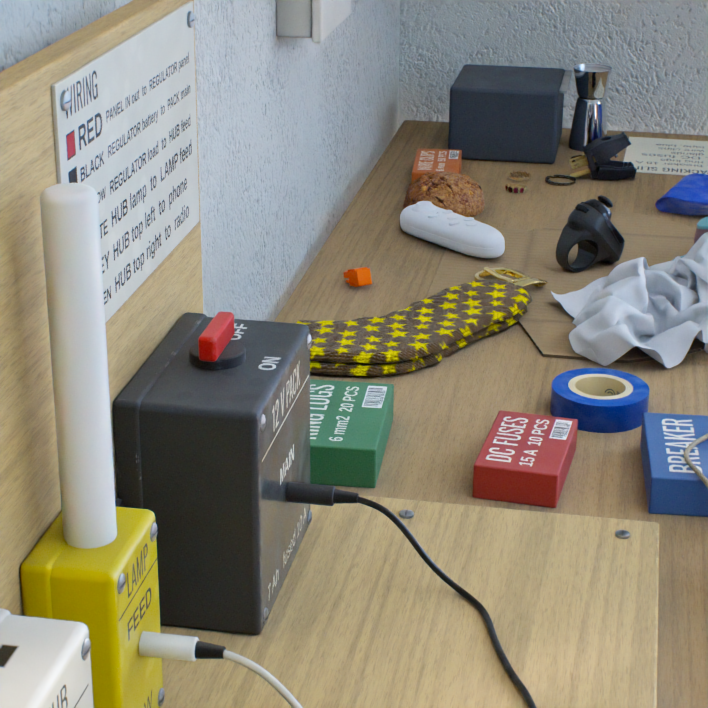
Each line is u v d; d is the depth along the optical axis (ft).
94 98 2.231
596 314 3.712
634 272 3.810
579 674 2.453
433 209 4.569
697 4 5.610
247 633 2.545
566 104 5.828
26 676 1.830
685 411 3.467
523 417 3.258
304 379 2.727
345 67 4.837
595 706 2.375
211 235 3.441
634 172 5.128
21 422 2.069
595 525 2.899
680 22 5.644
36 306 2.090
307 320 3.810
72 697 1.898
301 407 2.720
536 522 2.908
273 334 2.693
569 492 3.106
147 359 2.585
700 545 2.914
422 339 3.705
